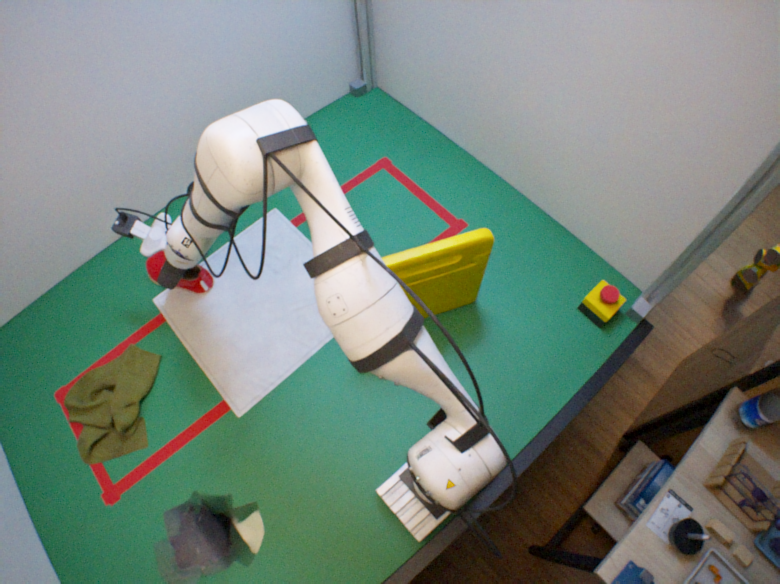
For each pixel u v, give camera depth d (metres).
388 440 0.866
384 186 1.153
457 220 1.096
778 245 1.702
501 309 0.984
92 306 1.025
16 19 0.626
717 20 0.522
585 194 0.953
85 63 0.767
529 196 1.111
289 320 0.990
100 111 0.857
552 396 0.892
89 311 1.019
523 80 0.886
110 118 0.883
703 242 0.741
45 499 0.818
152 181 1.072
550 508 1.558
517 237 1.068
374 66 1.264
